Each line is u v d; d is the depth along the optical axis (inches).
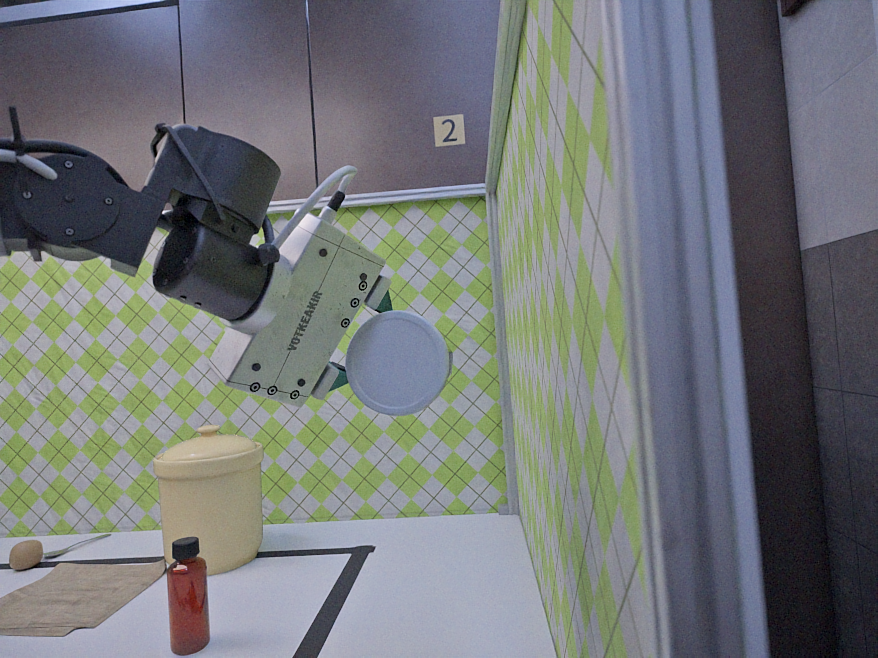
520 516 41.86
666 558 6.04
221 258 14.20
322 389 18.22
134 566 36.63
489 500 43.84
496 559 34.64
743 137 49.67
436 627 26.95
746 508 6.00
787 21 48.40
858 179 40.77
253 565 36.42
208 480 35.04
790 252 48.99
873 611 42.65
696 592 6.18
